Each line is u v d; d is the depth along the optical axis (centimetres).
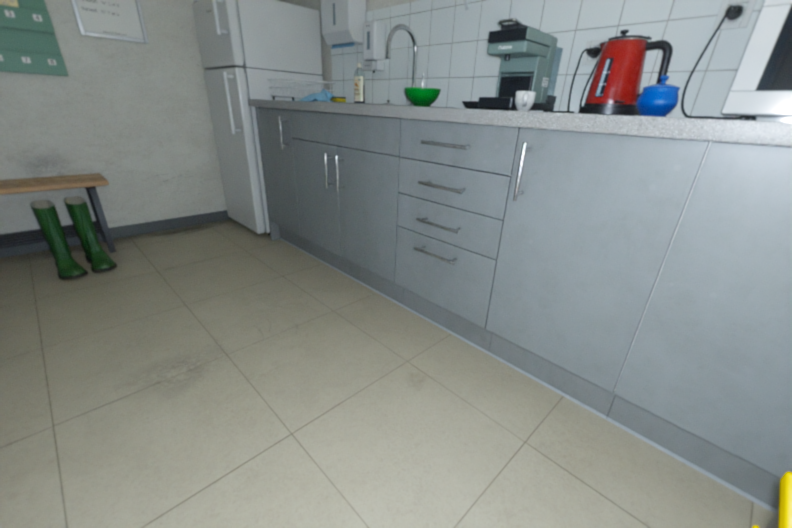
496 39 121.6
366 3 208.4
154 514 85.4
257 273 205.1
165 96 239.3
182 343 144.4
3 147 197.2
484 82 169.3
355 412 115.7
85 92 212.4
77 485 91.0
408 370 135.1
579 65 139.9
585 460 103.2
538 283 114.5
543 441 108.5
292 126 193.6
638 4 122.8
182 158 257.6
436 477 96.6
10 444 100.7
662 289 90.6
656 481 98.3
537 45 120.3
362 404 118.9
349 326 160.1
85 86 211.6
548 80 132.7
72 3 197.0
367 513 87.4
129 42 218.6
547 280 112.1
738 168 75.0
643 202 88.4
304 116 182.9
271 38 217.9
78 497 88.3
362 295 186.5
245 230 271.2
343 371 133.1
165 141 247.3
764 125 68.1
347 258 190.0
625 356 101.4
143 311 164.5
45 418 109.1
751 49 80.9
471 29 166.9
